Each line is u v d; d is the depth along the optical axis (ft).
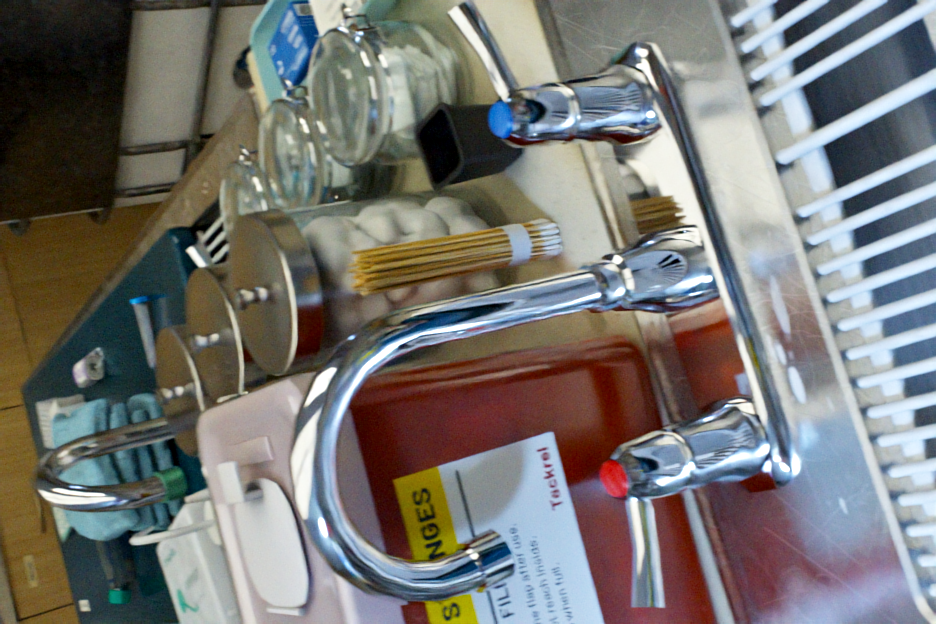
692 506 2.383
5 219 9.396
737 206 2.125
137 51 8.966
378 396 2.057
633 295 2.095
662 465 2.007
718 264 2.142
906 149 2.168
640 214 2.283
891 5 2.259
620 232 2.407
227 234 3.492
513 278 2.748
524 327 2.773
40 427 7.295
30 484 11.390
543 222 2.596
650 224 2.264
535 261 2.686
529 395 2.222
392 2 2.929
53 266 12.037
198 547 4.391
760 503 2.217
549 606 2.149
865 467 1.989
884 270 2.054
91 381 5.717
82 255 12.208
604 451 2.293
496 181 2.758
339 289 2.496
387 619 1.949
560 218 2.576
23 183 9.215
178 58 9.207
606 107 2.154
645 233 2.281
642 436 2.054
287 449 2.066
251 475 2.250
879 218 2.083
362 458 2.006
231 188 3.371
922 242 2.122
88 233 12.298
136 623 6.165
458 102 2.739
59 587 11.275
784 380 2.107
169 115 9.592
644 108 2.187
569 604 2.173
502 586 2.103
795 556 2.165
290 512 2.069
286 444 2.066
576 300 2.045
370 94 2.625
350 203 2.649
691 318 2.216
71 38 8.451
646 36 2.243
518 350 2.313
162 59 9.138
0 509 11.205
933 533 1.907
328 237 2.519
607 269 2.080
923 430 1.884
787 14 1.960
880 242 1.888
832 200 1.952
